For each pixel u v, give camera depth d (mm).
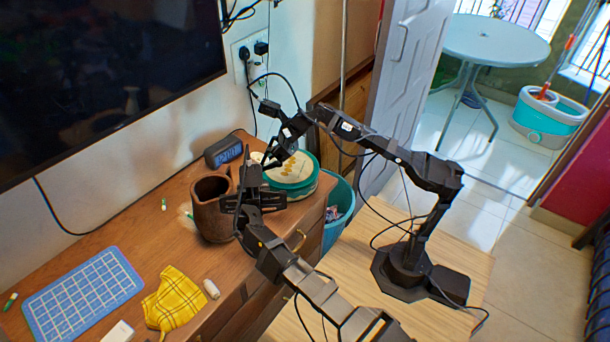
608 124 1515
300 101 1596
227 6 1004
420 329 944
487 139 2562
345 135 746
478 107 2849
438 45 1764
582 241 1803
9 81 582
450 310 985
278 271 601
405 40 1184
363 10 1714
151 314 738
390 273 1026
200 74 932
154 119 967
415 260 937
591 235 1754
